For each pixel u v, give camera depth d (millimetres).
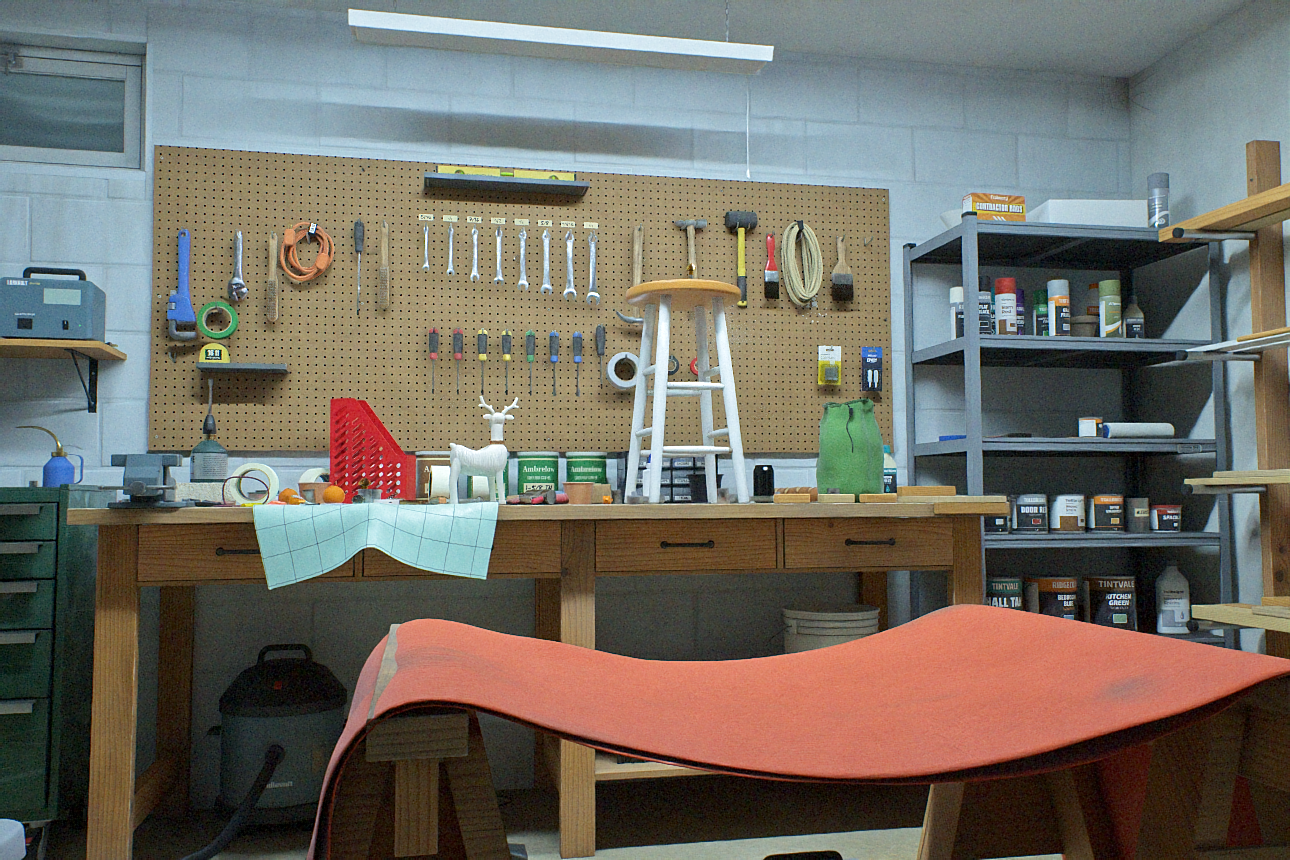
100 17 3270
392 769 1566
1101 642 1401
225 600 3239
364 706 1052
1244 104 3437
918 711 1310
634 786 3401
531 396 3443
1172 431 3520
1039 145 3898
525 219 3474
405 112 3438
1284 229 3272
